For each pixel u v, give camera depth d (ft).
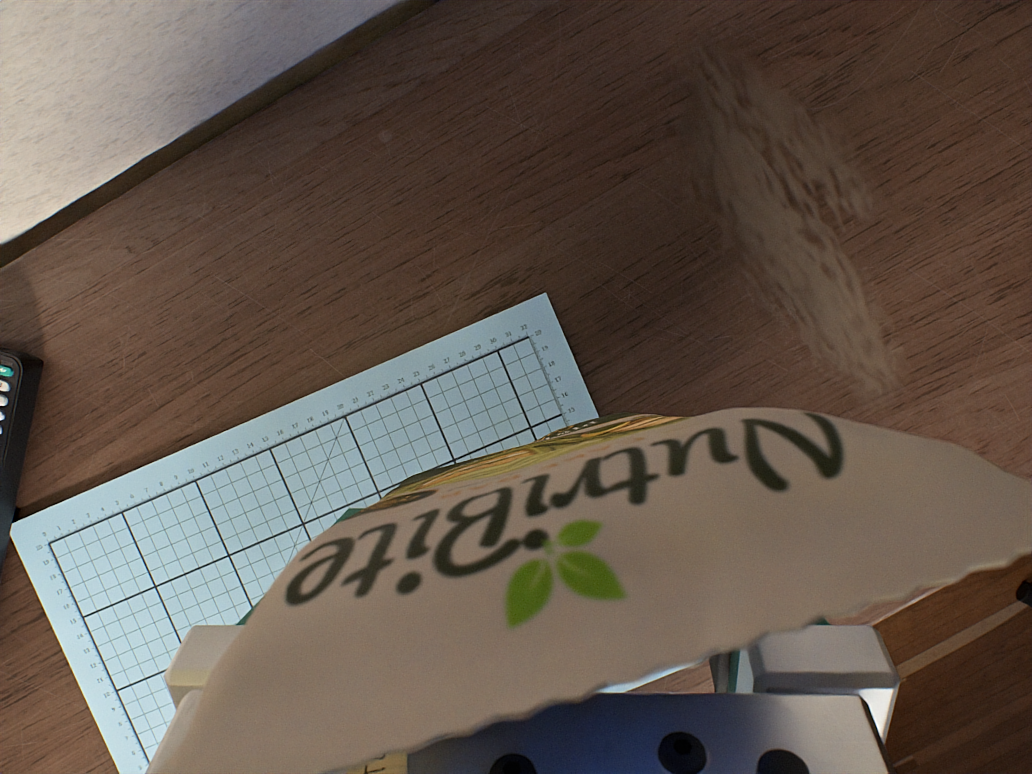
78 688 1.661
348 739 0.182
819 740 0.331
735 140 1.555
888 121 1.545
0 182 1.419
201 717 0.217
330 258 1.595
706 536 0.229
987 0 1.527
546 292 1.585
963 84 1.537
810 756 0.325
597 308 1.583
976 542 0.194
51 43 1.155
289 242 1.596
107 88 1.330
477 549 0.245
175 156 1.683
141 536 1.628
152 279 1.609
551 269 1.582
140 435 1.627
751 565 0.216
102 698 1.649
